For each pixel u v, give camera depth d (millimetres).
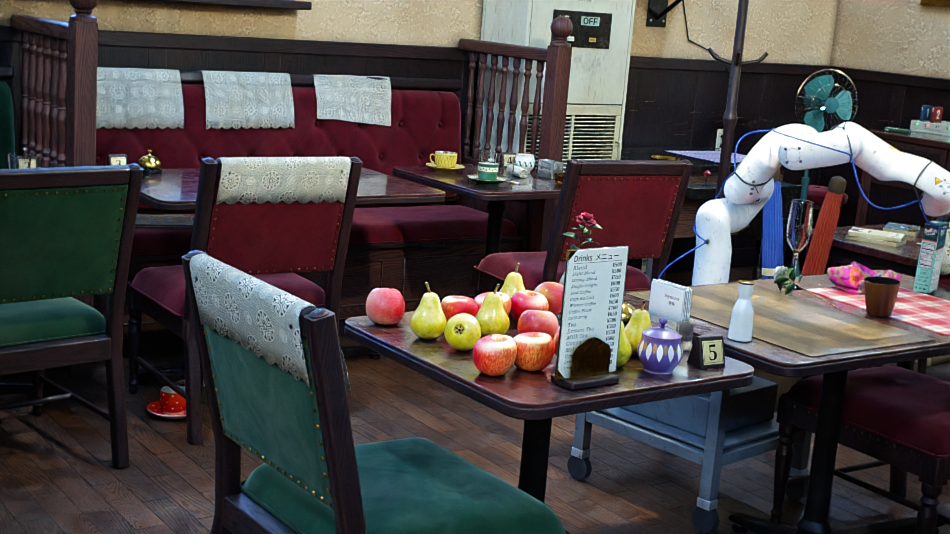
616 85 5715
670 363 2378
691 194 5647
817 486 3124
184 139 4826
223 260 3642
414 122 5402
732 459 3338
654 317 2580
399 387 4354
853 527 3451
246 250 3667
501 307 2529
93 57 4004
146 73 4743
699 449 3332
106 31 4701
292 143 5080
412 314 2505
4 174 3049
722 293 3111
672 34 6288
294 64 5168
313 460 2106
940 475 2989
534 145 5225
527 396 2196
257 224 3648
